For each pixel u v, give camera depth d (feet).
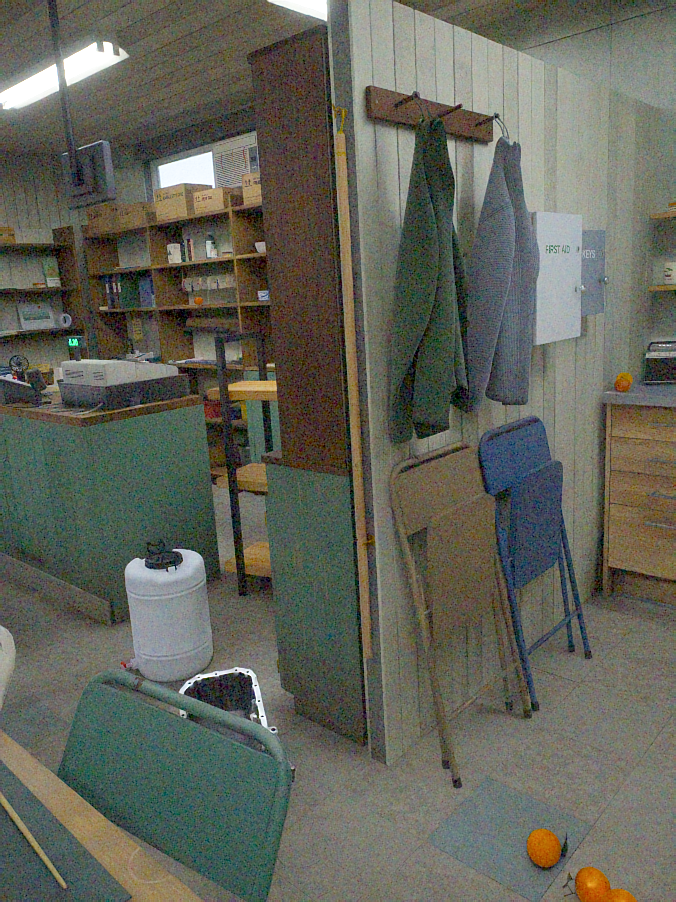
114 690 3.622
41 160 19.379
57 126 16.484
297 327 6.581
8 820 2.894
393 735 6.850
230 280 16.069
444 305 5.723
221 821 3.061
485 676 8.089
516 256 6.641
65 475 10.267
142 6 10.073
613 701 7.678
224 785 3.104
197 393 18.635
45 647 9.686
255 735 3.094
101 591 10.243
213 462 17.898
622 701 7.668
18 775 3.184
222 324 16.906
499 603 8.168
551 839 5.515
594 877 5.151
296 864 5.754
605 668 8.330
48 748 7.465
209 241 16.670
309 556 7.121
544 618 9.109
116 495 10.066
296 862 5.774
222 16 10.609
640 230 10.157
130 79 13.339
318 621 7.229
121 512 10.154
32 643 9.825
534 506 7.707
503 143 6.438
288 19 10.883
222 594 11.057
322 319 6.352
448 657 7.456
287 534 7.279
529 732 7.241
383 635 6.562
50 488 10.683
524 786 6.476
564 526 8.405
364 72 5.602
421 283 5.657
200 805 3.141
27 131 16.777
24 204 19.149
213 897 5.486
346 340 6.126
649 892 5.293
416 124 6.035
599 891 5.096
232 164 16.000
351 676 7.061
